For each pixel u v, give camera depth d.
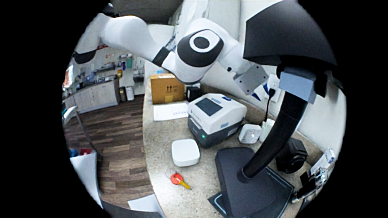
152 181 0.128
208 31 0.135
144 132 0.262
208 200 0.111
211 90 0.648
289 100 0.062
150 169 0.154
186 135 0.291
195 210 0.088
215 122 0.206
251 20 0.086
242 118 0.289
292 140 0.164
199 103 0.273
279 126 0.075
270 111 0.333
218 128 0.226
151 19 1.554
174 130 0.304
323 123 0.097
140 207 0.293
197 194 0.124
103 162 0.496
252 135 0.256
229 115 0.229
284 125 0.068
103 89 1.454
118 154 0.770
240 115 0.270
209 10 0.222
